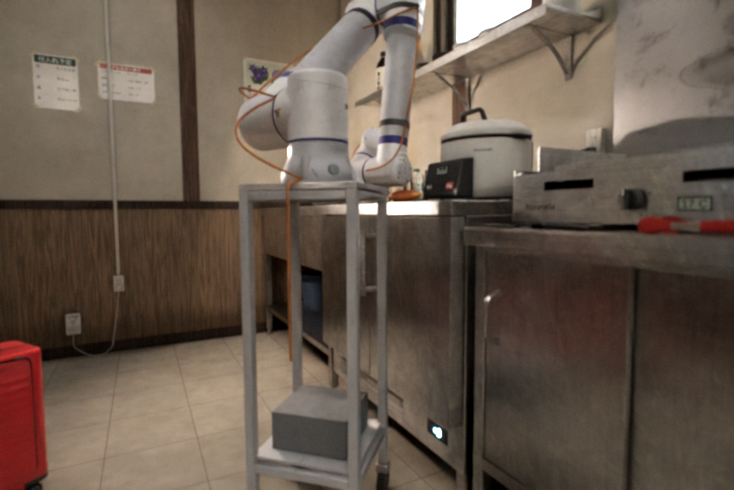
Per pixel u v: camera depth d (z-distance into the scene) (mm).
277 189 1027
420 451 1525
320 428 1097
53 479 1376
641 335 781
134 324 2693
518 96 1731
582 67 1479
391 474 1392
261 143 1240
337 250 1761
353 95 3040
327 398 1212
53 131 2447
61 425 1728
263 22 2942
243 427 1703
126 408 1876
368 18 1444
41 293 2467
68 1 2443
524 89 1703
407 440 1599
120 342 2659
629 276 774
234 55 2869
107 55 2534
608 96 1402
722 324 671
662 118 1254
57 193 2473
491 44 1582
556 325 915
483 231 1048
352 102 3059
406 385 1330
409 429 1418
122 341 2664
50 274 2481
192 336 2849
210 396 1994
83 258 2550
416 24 1402
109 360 2492
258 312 3046
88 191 2541
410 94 1382
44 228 2455
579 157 1146
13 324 2417
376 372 1501
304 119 1069
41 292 2467
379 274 1252
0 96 2332
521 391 1008
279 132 1156
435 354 1191
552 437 935
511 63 1757
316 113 1064
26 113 2387
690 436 716
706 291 688
